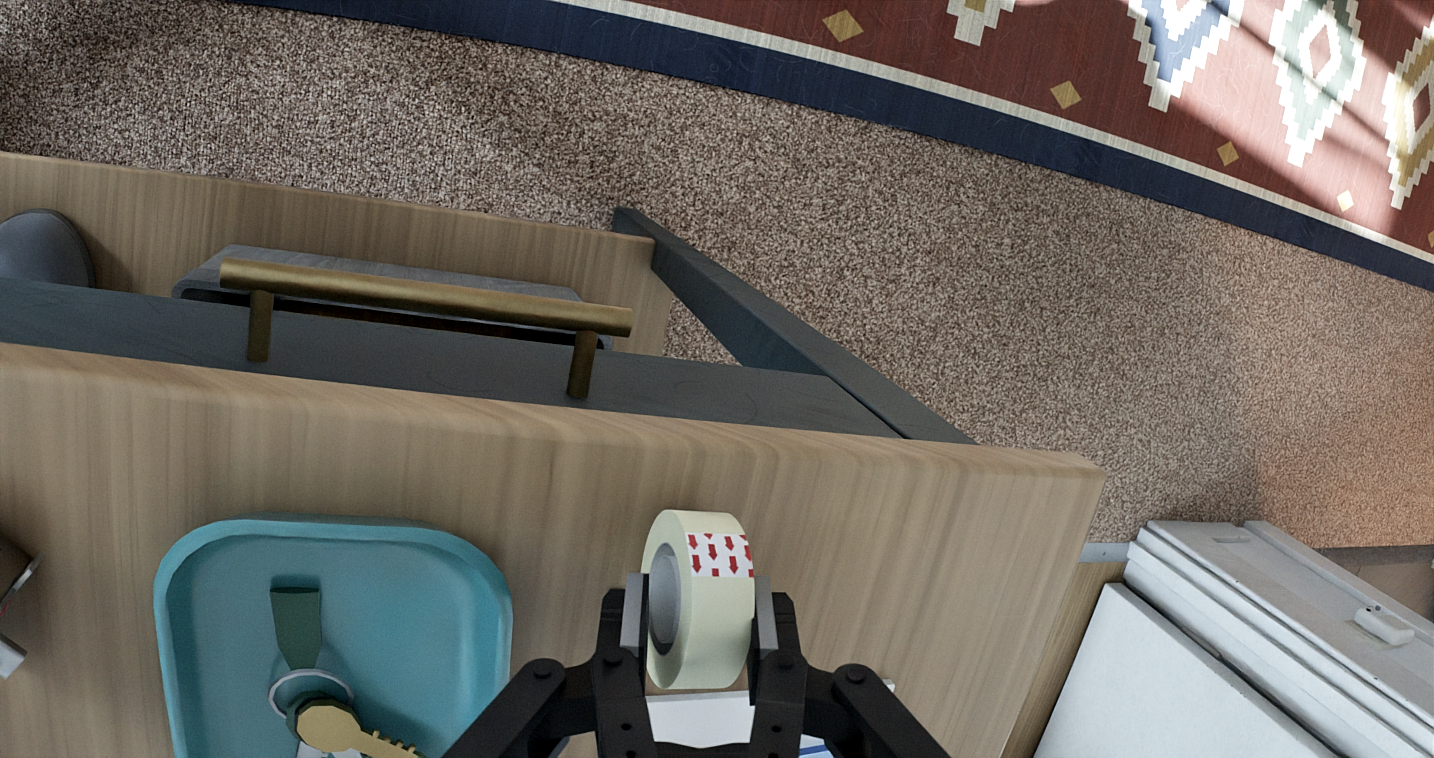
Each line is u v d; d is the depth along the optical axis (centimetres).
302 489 26.1
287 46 90.8
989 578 35.2
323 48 92.1
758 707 21.5
